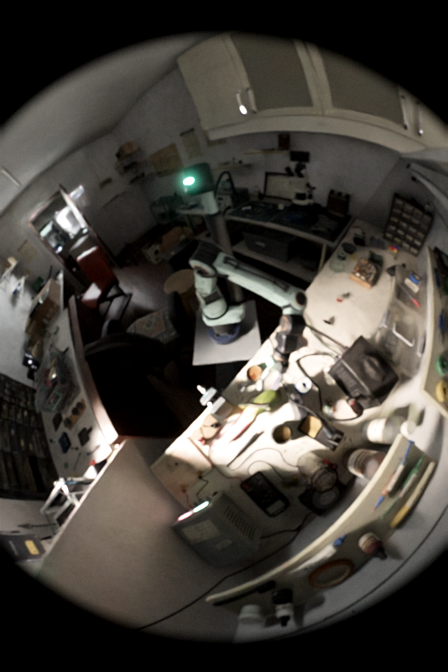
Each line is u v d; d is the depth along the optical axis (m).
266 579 0.093
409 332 0.521
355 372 0.410
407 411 0.321
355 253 0.802
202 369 1.523
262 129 0.645
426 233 0.490
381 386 0.366
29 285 1.945
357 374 0.406
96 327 1.380
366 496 0.143
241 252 1.750
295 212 1.078
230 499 0.430
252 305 0.950
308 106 0.308
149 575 0.104
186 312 1.465
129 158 1.934
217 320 0.732
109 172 1.985
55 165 1.059
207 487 0.475
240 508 0.414
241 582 0.157
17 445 0.416
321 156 0.751
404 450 0.154
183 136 1.180
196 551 0.253
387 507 0.111
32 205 1.227
